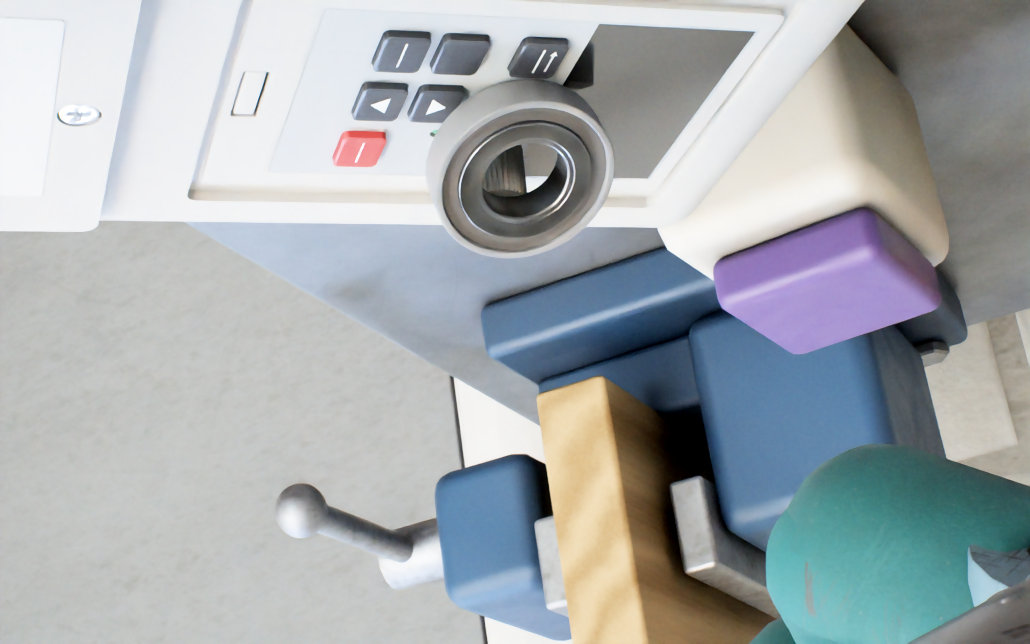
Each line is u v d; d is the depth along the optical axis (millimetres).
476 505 599
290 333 1083
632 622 522
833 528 155
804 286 442
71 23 250
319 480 1039
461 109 288
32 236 1211
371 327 614
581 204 300
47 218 302
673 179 328
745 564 573
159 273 1148
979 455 867
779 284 443
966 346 885
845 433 547
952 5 470
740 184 442
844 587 154
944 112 524
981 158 555
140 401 1121
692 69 294
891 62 493
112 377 1138
